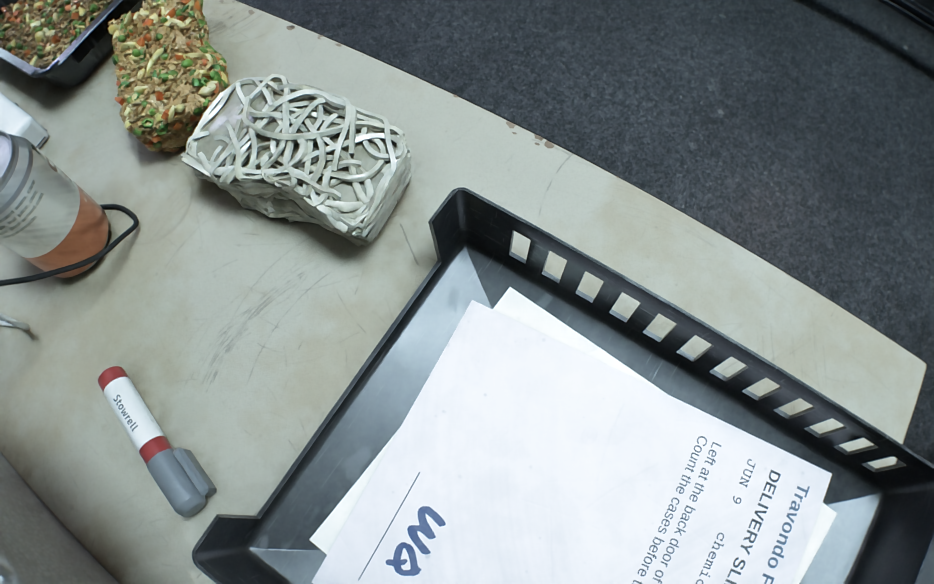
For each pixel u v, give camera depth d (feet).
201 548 0.899
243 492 1.125
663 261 1.256
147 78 1.350
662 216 1.295
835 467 1.054
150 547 1.087
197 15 1.464
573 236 1.288
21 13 1.637
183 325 1.263
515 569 1.030
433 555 1.048
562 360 1.171
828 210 3.981
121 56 1.387
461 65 4.610
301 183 1.188
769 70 4.482
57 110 1.537
